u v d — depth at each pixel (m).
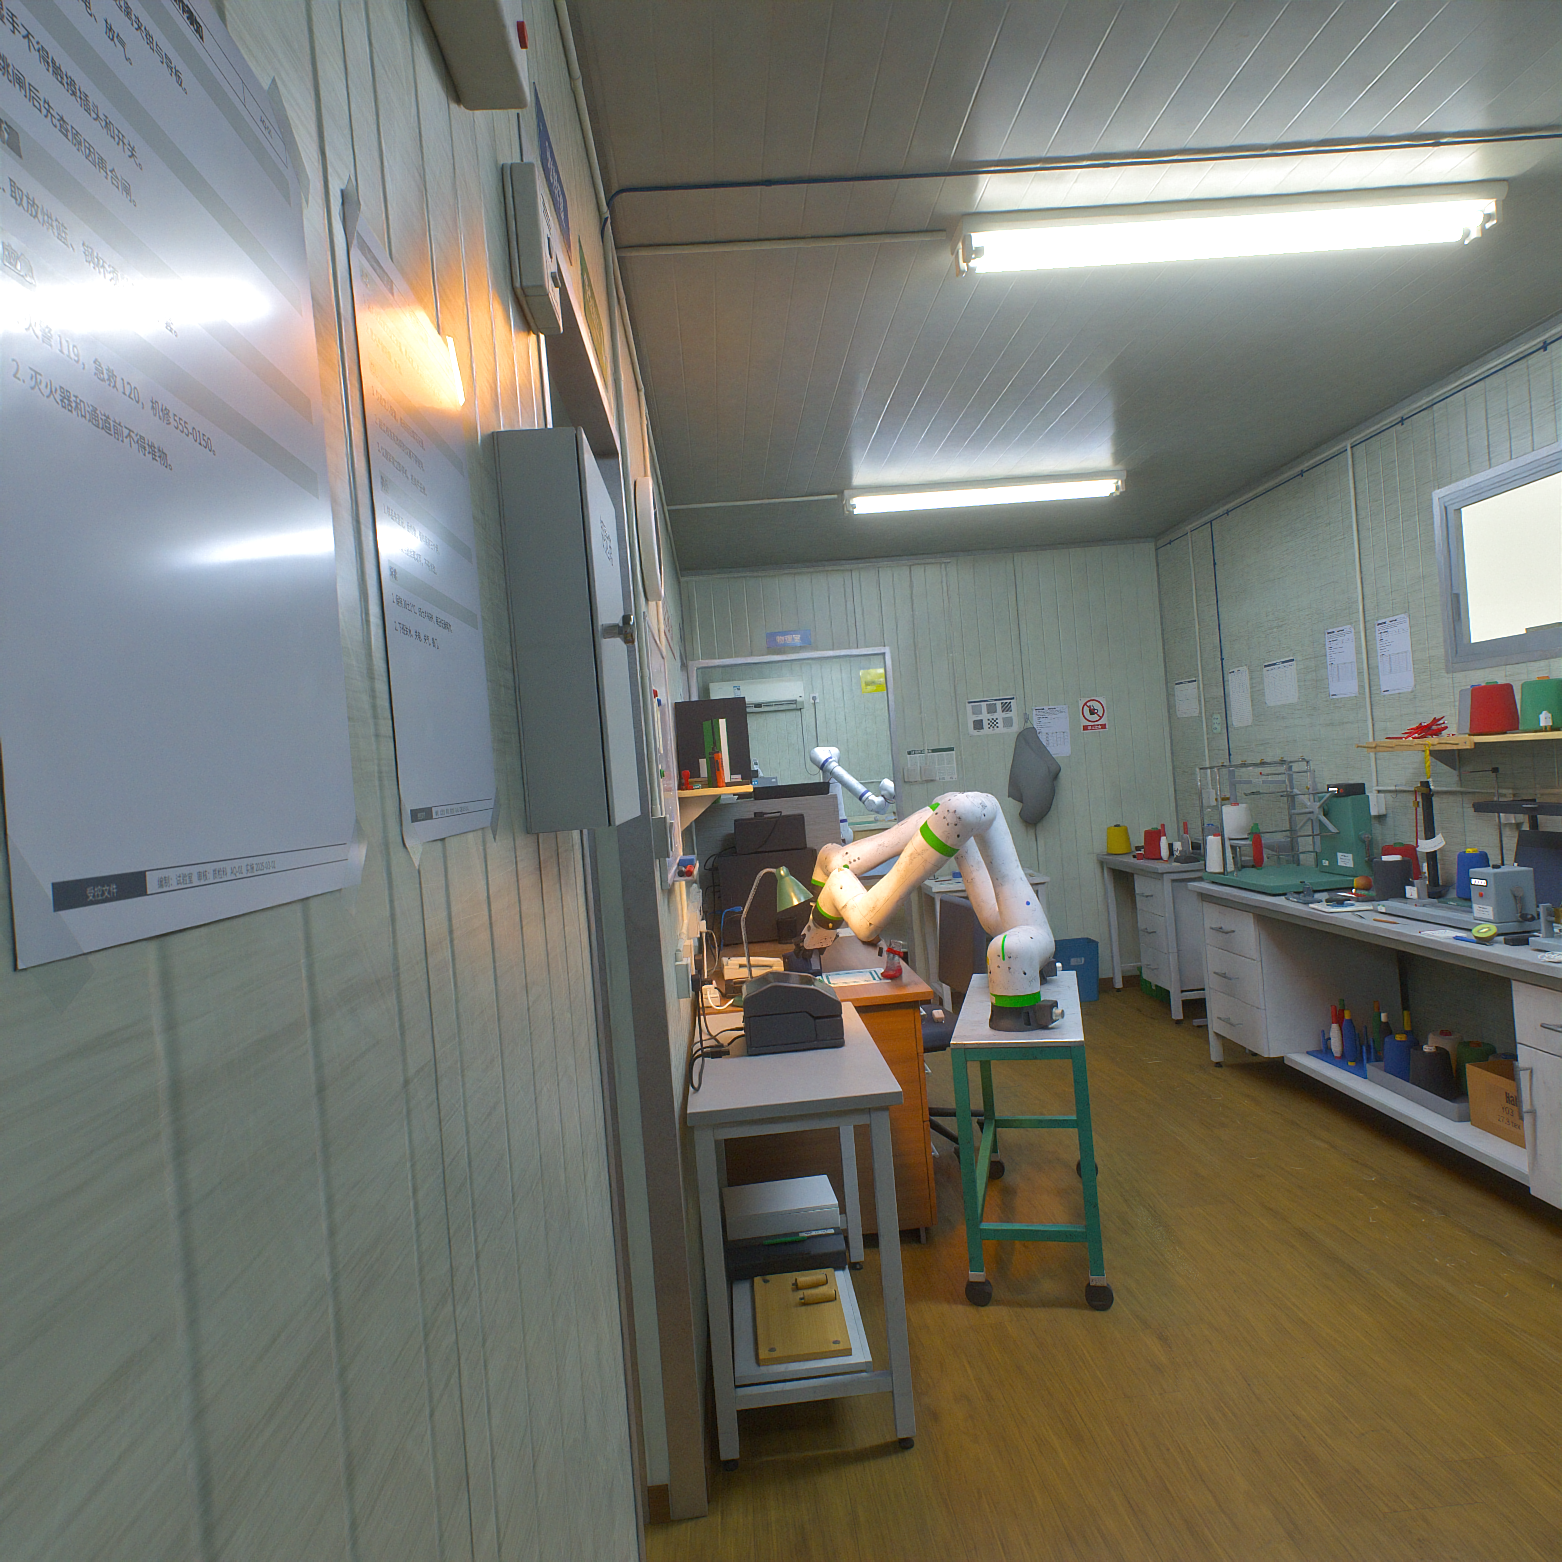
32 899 0.232
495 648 0.751
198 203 0.342
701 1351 2.426
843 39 1.822
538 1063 0.782
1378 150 2.309
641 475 3.003
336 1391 0.376
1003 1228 2.836
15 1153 0.222
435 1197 0.505
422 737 0.541
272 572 0.372
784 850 4.479
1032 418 3.947
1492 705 3.494
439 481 0.625
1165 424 4.168
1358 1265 2.925
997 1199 3.529
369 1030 0.434
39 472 0.247
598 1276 0.988
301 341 0.420
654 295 2.701
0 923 0.223
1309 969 4.301
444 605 0.611
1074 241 2.469
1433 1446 2.187
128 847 0.269
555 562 0.813
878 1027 3.236
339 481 0.454
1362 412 4.247
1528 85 2.146
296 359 0.413
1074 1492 2.127
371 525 0.492
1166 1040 5.232
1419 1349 2.520
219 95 0.366
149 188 0.312
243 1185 0.318
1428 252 2.854
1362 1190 3.388
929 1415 2.407
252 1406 0.314
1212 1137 3.925
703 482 4.424
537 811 0.812
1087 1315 2.772
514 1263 0.656
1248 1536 1.981
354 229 0.505
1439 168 2.429
